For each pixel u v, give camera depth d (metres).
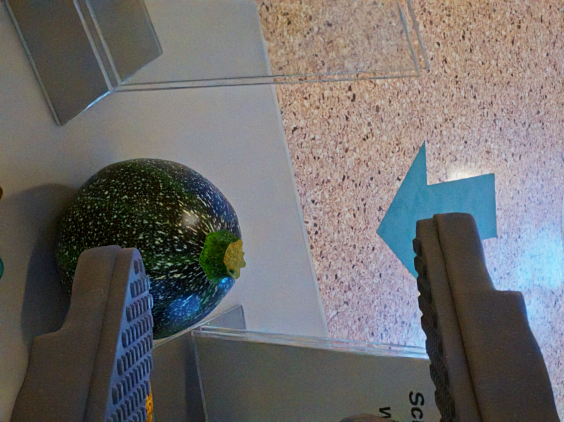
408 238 2.325
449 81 2.416
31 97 0.711
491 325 0.223
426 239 0.252
